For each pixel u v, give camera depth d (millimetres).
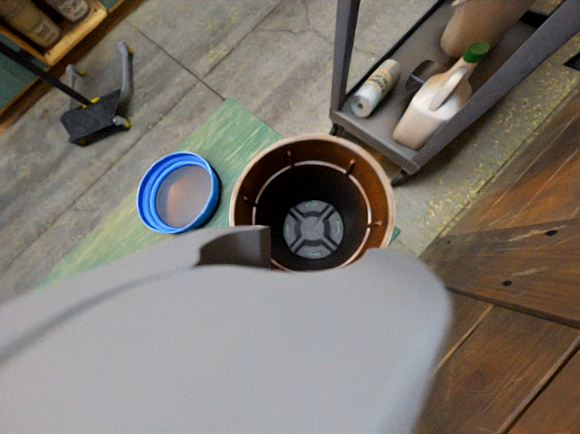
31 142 1394
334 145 178
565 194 433
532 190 537
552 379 236
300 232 312
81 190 1190
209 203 329
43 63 1379
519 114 818
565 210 401
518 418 234
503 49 701
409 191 828
